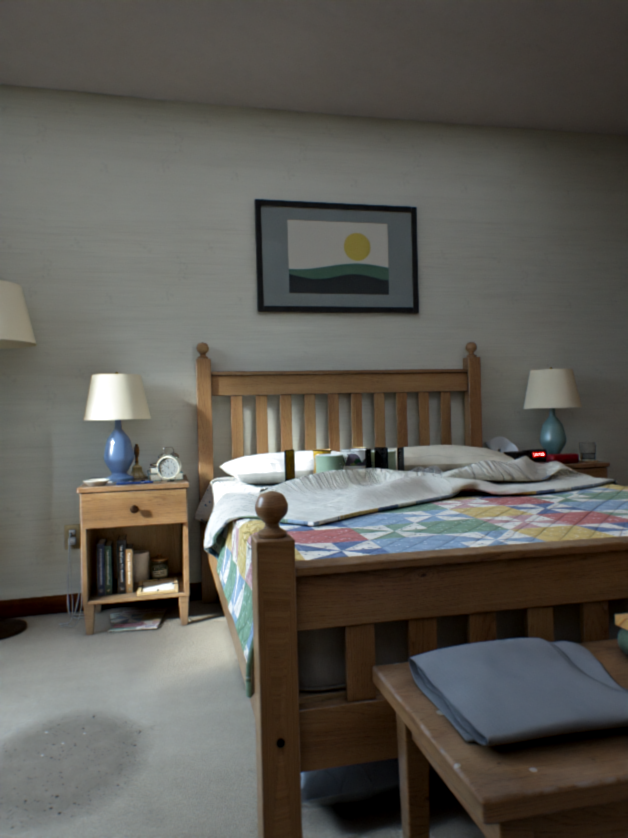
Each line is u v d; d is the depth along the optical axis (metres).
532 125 3.550
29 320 2.818
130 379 2.858
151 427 3.134
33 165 3.018
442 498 2.068
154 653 2.475
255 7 2.468
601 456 3.694
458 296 3.498
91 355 3.072
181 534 3.134
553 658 1.028
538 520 1.663
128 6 2.448
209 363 3.108
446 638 1.308
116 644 2.587
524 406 3.436
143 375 3.126
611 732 0.879
